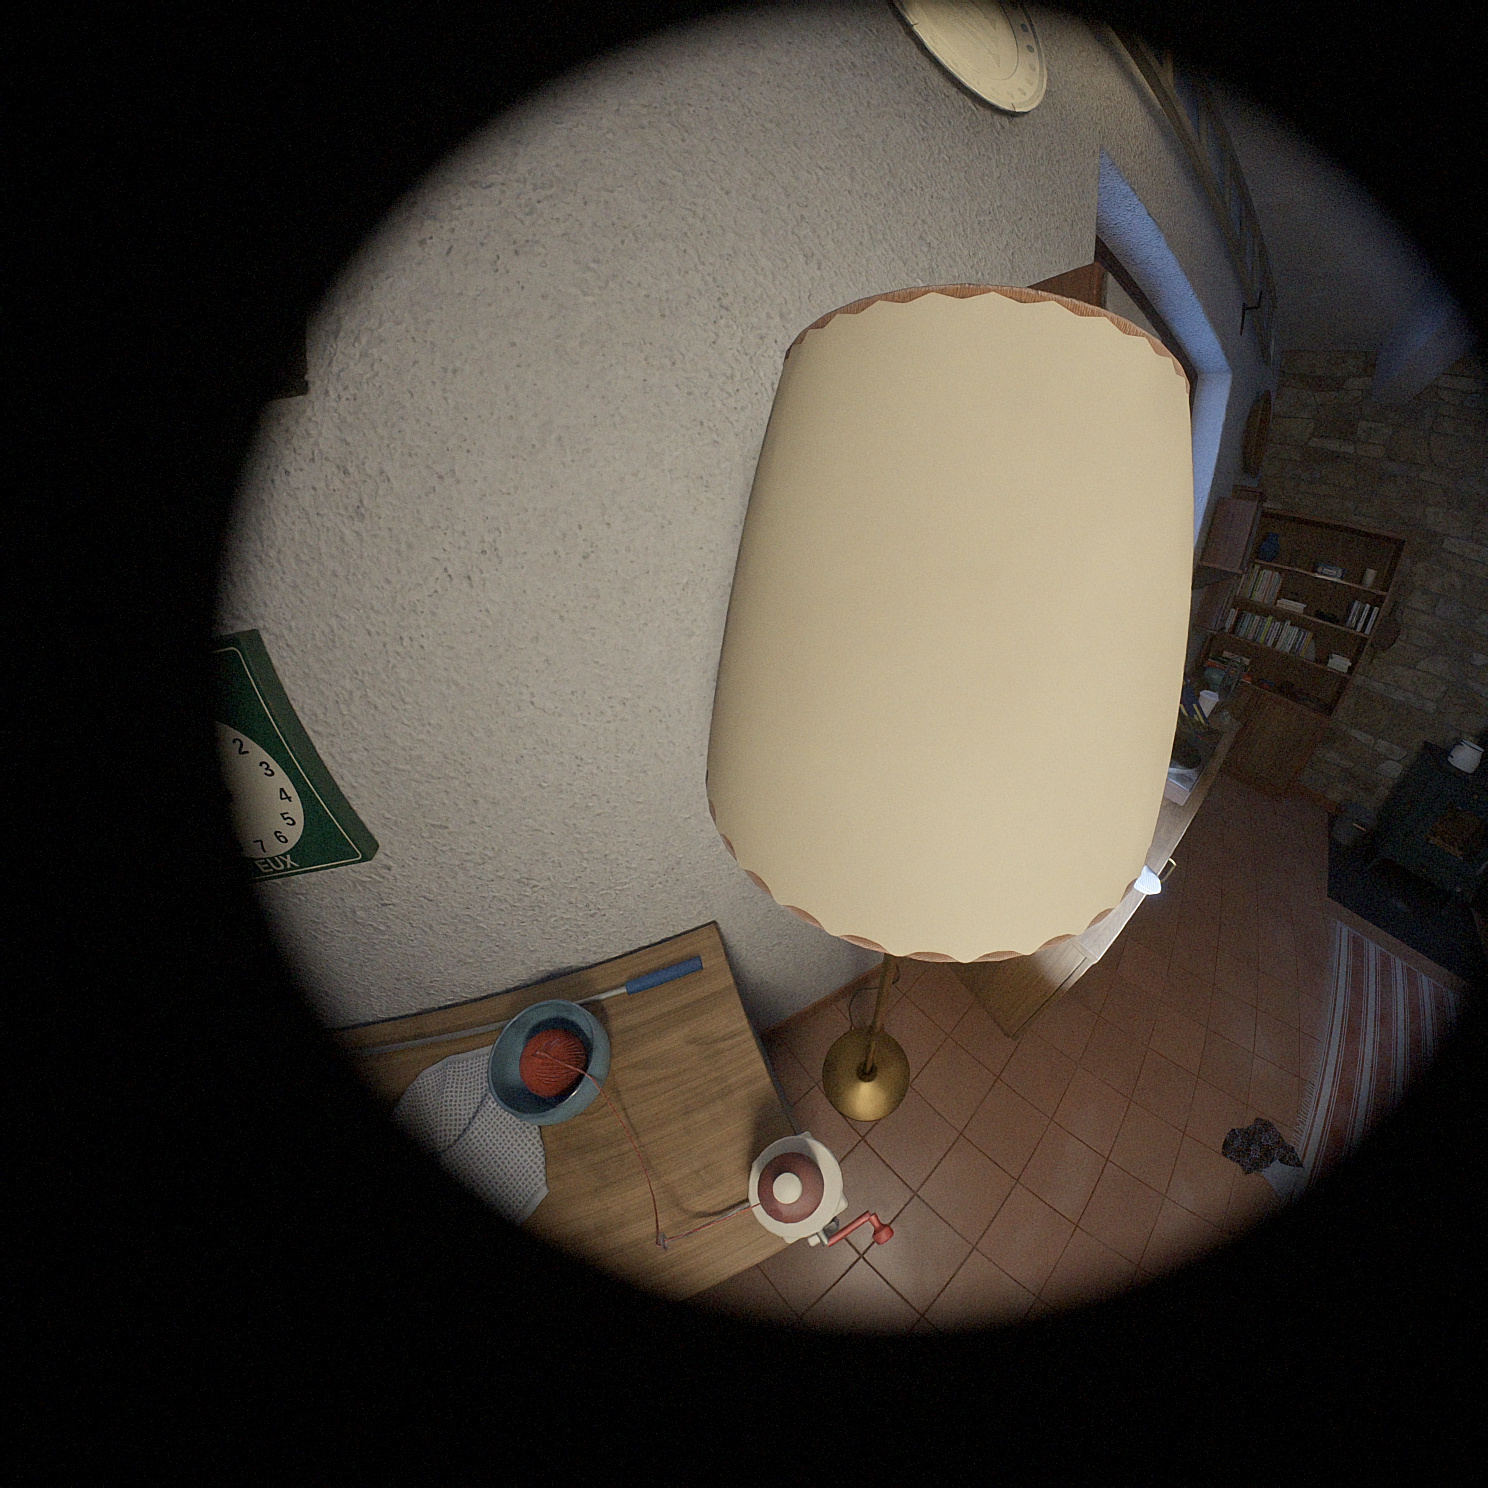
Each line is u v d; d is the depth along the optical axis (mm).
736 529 377
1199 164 493
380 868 239
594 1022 325
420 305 141
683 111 166
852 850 139
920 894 135
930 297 100
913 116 255
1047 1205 501
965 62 225
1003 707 120
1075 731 123
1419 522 1260
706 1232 185
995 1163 611
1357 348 1255
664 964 473
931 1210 511
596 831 399
